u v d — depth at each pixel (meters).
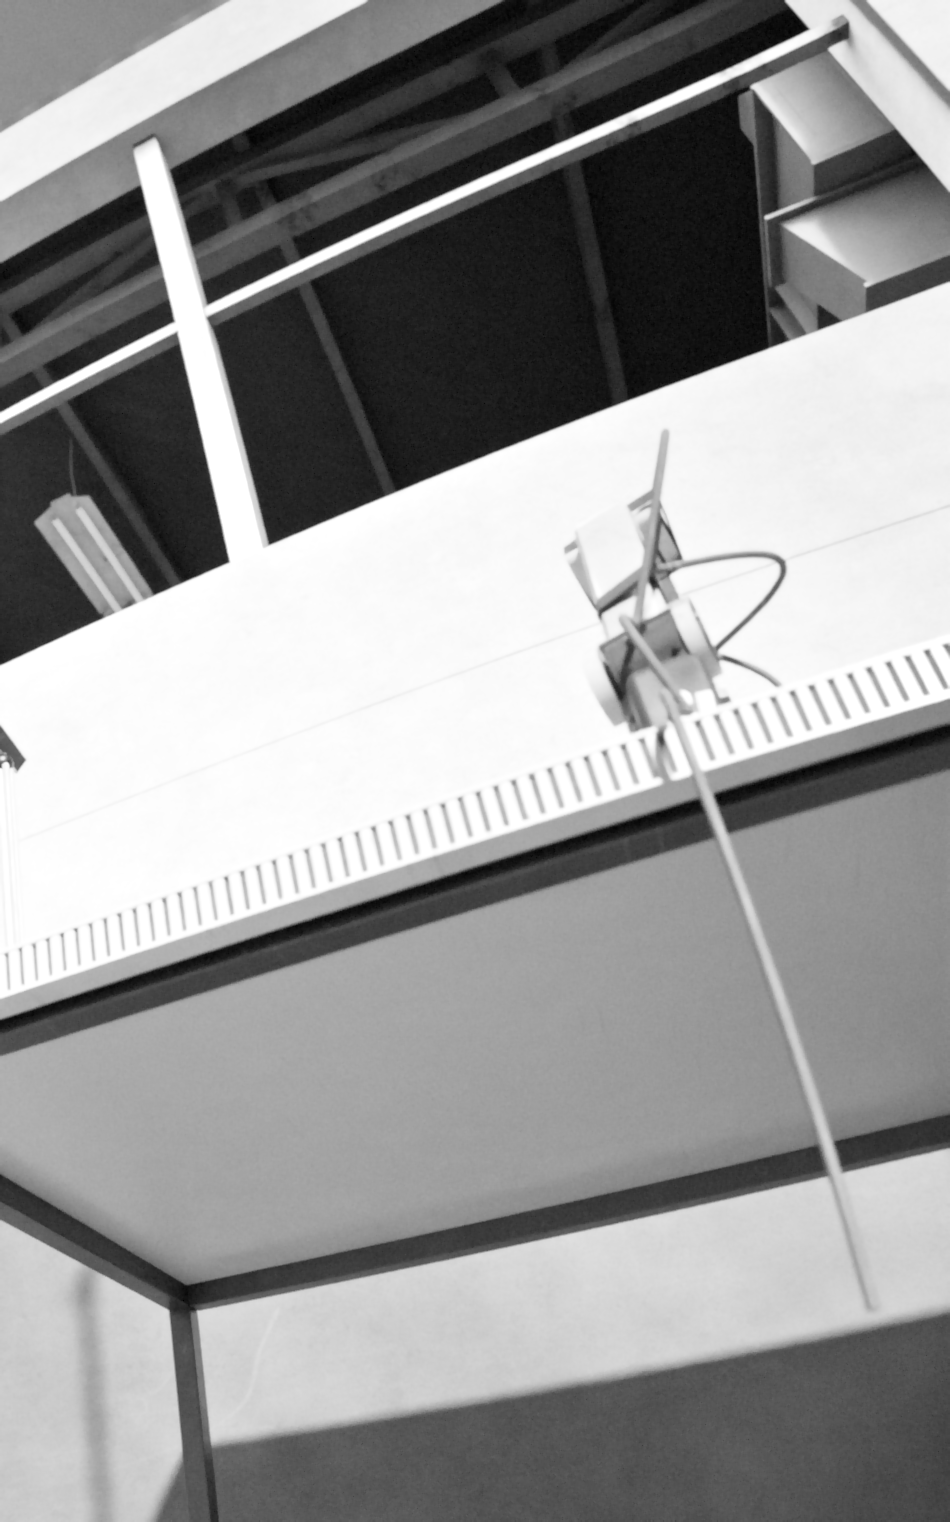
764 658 1.984
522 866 0.826
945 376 1.938
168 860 2.521
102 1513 2.146
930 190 2.478
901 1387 1.569
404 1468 1.905
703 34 3.093
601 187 4.104
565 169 3.989
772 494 2.060
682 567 0.910
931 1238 1.604
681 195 4.109
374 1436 1.946
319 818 2.364
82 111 3.734
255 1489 2.019
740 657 2.008
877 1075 1.241
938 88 2.130
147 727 2.666
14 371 4.240
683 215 4.183
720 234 4.243
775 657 1.974
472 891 0.847
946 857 0.867
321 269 3.018
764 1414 1.656
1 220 3.844
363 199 3.638
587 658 0.901
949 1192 1.607
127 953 0.924
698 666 0.816
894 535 1.915
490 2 3.165
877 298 2.500
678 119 3.842
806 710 0.713
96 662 2.811
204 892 0.907
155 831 2.563
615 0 3.340
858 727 0.696
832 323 2.939
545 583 2.260
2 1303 2.391
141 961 0.933
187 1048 1.123
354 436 5.224
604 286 4.379
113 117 3.621
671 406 2.227
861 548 1.941
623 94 3.775
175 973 0.946
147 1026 1.081
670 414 2.223
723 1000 1.075
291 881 0.873
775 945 0.987
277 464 5.367
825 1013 1.104
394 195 4.180
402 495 2.507
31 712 2.867
